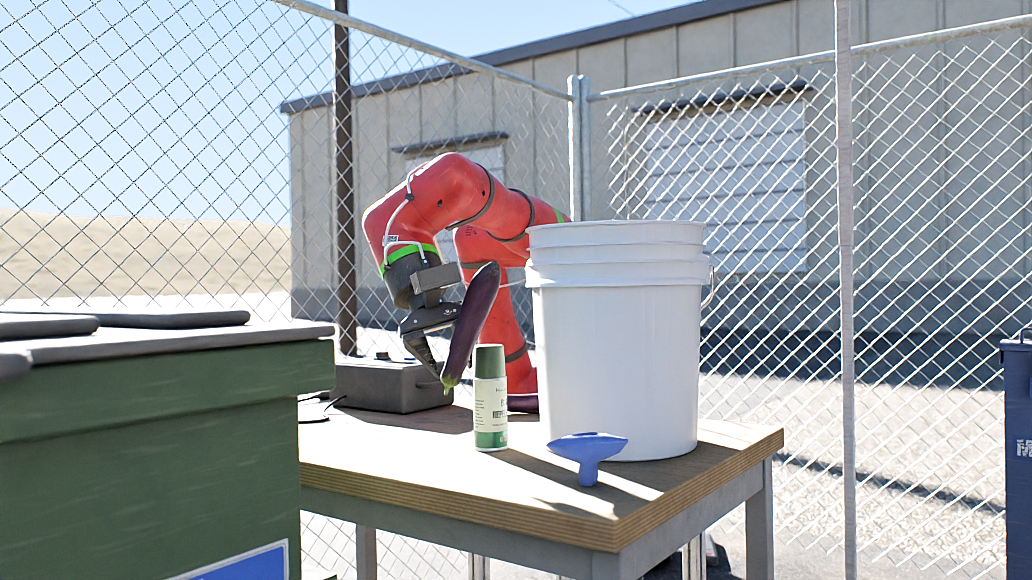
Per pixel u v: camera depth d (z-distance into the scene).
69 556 0.655
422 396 1.636
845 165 2.299
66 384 0.626
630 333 1.140
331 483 1.157
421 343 1.204
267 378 0.784
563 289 1.172
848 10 2.294
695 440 1.225
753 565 1.357
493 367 1.239
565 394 1.183
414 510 1.112
